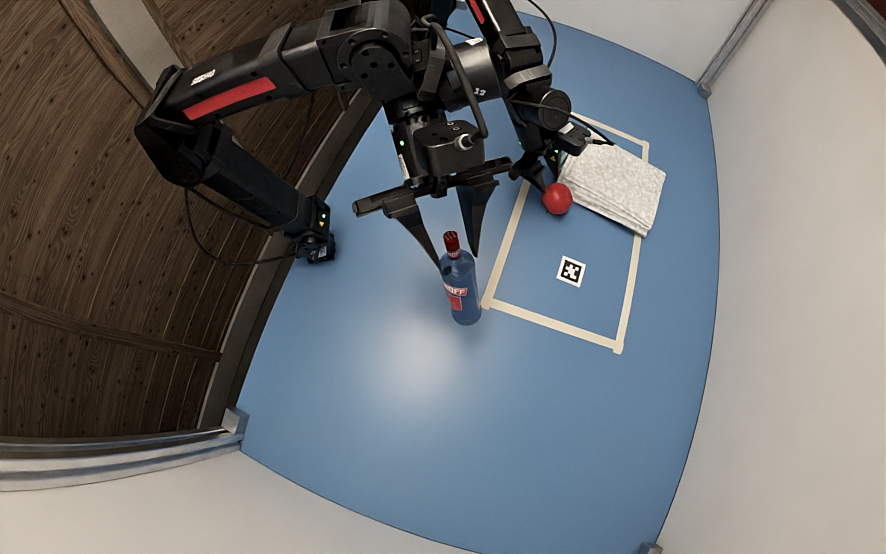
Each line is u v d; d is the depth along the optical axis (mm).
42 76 200
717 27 630
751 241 550
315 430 545
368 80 239
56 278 393
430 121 291
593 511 510
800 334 358
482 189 321
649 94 809
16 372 267
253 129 958
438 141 232
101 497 173
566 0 801
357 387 571
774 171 492
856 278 254
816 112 346
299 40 209
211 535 253
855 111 237
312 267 631
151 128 212
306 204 493
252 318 1302
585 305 624
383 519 502
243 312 1225
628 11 746
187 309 909
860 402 196
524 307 620
